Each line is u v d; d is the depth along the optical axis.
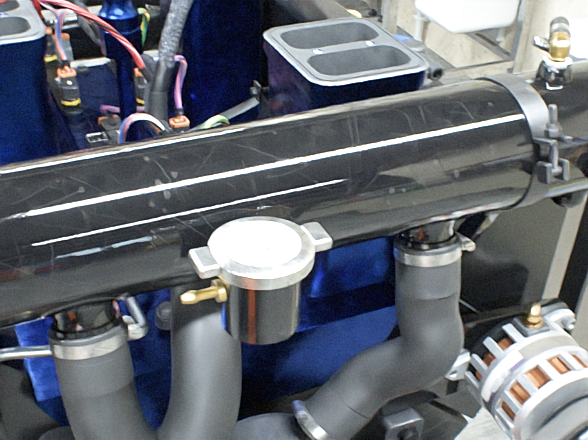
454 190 0.595
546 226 0.839
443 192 0.592
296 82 0.691
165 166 0.530
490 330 0.828
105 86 1.127
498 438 1.934
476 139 0.594
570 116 0.621
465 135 0.592
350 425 0.721
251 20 0.985
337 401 0.718
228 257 0.482
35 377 0.698
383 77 0.676
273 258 0.482
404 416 0.855
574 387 0.776
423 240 0.645
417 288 0.658
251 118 1.056
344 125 0.575
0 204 0.495
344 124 0.576
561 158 0.622
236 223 0.509
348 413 0.716
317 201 0.555
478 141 0.595
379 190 0.571
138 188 0.519
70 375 0.560
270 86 0.759
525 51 3.100
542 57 3.022
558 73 0.628
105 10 0.832
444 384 0.858
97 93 1.110
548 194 0.648
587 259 0.892
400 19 3.845
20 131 0.765
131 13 0.835
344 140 0.567
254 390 0.774
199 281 0.612
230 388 0.597
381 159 0.570
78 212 0.505
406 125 0.584
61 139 1.012
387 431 0.844
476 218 0.707
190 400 0.590
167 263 0.531
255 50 1.010
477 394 0.827
